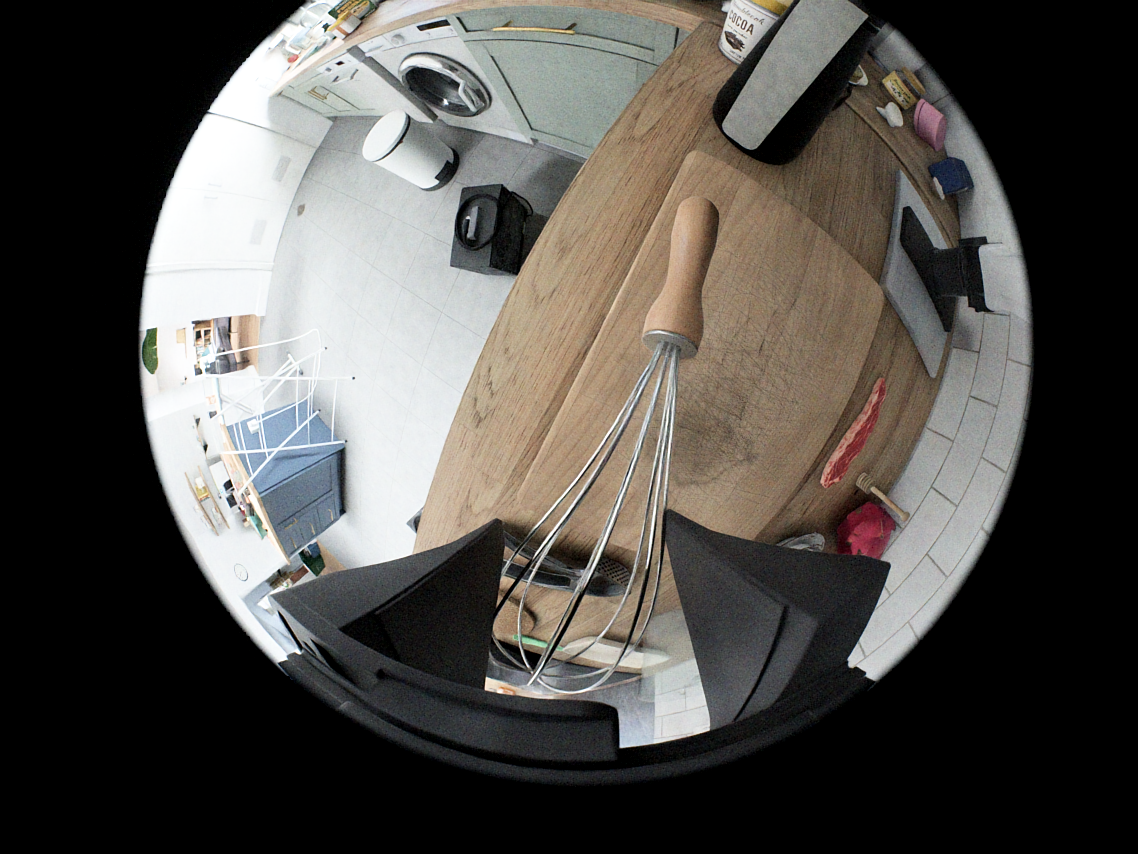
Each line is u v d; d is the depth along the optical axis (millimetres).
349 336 1308
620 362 208
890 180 159
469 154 1100
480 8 209
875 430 205
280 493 776
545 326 234
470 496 267
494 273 1075
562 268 226
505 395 246
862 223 181
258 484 627
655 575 257
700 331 100
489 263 855
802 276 183
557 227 222
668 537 80
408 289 1218
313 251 1290
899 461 201
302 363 1420
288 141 837
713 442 208
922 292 162
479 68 523
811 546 196
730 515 215
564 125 750
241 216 766
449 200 1140
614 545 256
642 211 213
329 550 1888
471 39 350
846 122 158
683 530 67
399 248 1200
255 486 596
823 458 218
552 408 242
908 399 192
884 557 140
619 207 215
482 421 252
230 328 1748
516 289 233
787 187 192
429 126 1097
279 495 765
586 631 290
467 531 277
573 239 222
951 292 114
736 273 190
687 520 73
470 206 835
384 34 268
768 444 203
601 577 229
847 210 183
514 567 273
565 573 240
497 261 913
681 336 96
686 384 205
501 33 326
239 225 785
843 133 164
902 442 199
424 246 1182
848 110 152
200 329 1364
